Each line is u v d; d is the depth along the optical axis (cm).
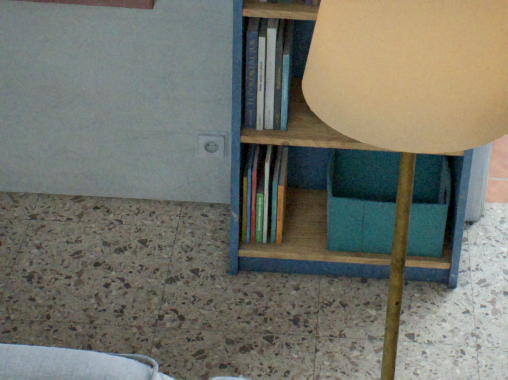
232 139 342.9
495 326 353.8
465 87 174.6
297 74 366.7
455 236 356.4
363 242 361.5
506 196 401.3
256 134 343.7
